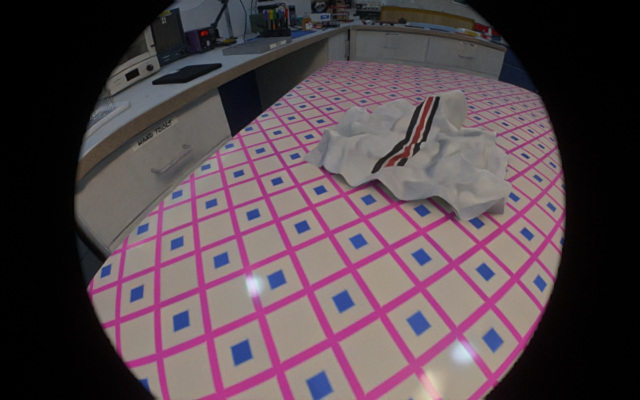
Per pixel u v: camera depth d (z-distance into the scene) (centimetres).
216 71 55.7
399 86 47.3
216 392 11.3
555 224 18.5
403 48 152.6
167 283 16.3
